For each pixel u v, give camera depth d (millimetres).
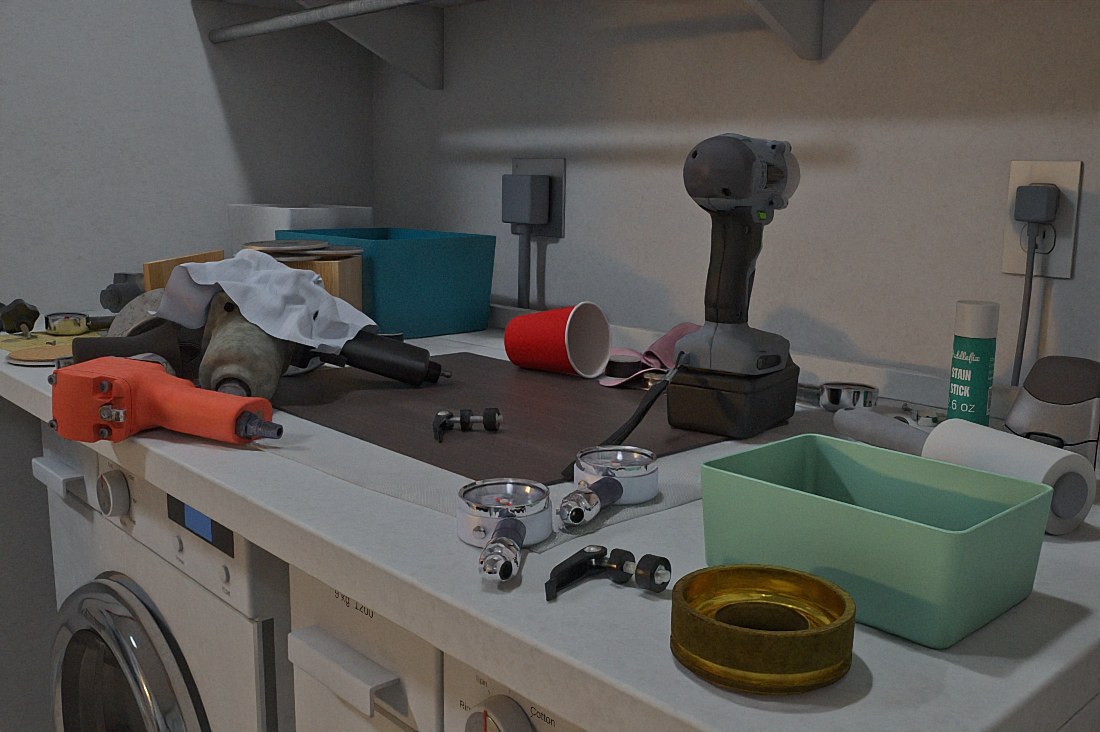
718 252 843
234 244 1635
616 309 1466
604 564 551
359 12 1321
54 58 1482
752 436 859
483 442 813
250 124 1704
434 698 726
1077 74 979
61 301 1539
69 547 1329
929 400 988
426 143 1752
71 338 1292
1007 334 1058
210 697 1036
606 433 848
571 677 458
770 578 490
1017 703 422
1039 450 632
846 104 1166
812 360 1081
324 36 1772
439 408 929
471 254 1380
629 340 1271
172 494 774
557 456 776
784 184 854
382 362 1000
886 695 428
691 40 1317
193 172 1650
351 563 588
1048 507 517
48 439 1332
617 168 1436
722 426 840
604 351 1109
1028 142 1021
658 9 1351
